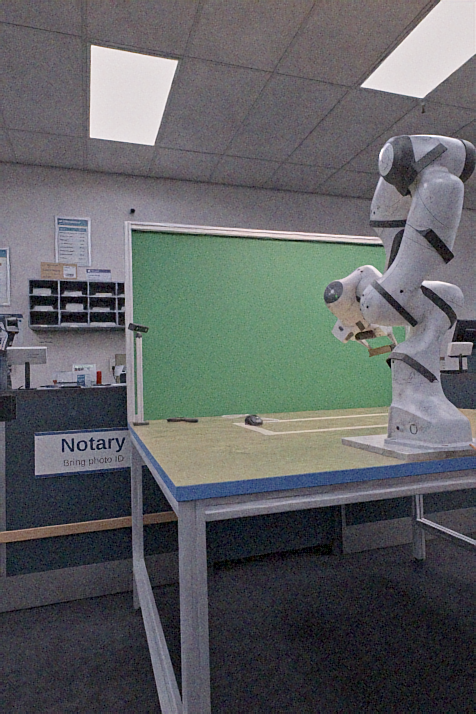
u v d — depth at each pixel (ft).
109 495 7.112
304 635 5.787
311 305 7.690
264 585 7.188
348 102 11.613
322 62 10.082
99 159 14.215
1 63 9.794
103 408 7.155
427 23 9.026
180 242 7.101
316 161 14.810
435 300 3.601
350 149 14.080
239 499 2.795
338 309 4.452
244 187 16.588
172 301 7.014
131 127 12.433
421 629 5.839
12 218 14.167
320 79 10.665
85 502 7.000
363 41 9.478
